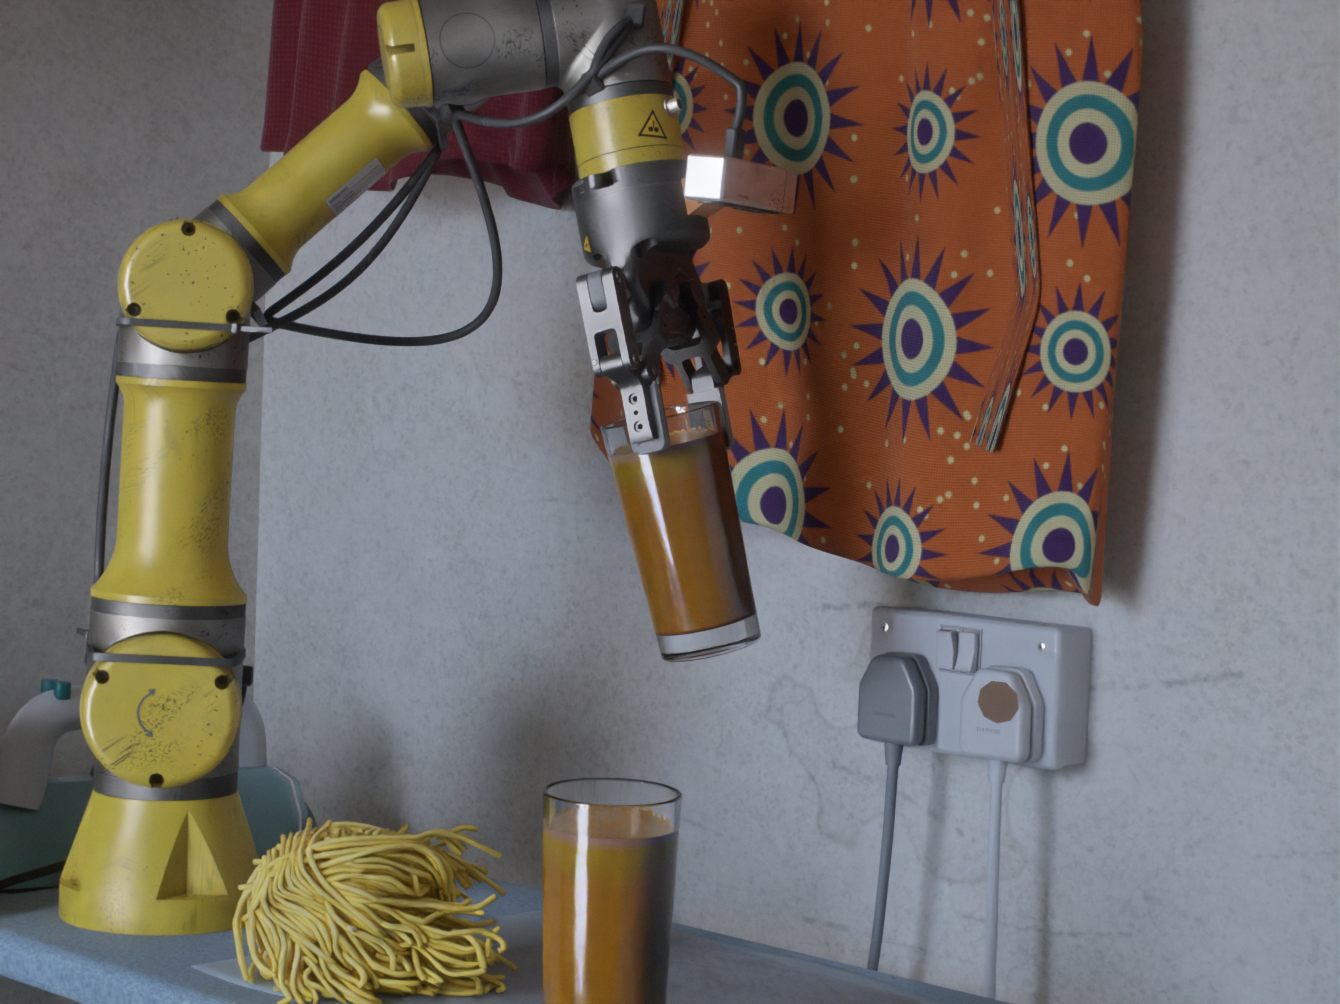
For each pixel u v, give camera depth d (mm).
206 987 1505
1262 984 1526
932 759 1692
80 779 1855
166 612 1521
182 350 1523
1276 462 1514
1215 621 1544
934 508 1594
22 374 2013
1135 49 1515
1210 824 1548
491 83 1546
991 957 1601
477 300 1988
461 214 1999
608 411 1812
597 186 1536
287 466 2151
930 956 1695
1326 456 1492
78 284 2043
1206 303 1545
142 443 1532
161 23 2081
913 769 1702
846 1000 1524
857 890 1737
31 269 2013
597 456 1901
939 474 1592
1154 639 1574
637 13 1535
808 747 1765
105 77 2048
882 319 1631
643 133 1536
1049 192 1541
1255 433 1524
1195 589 1553
